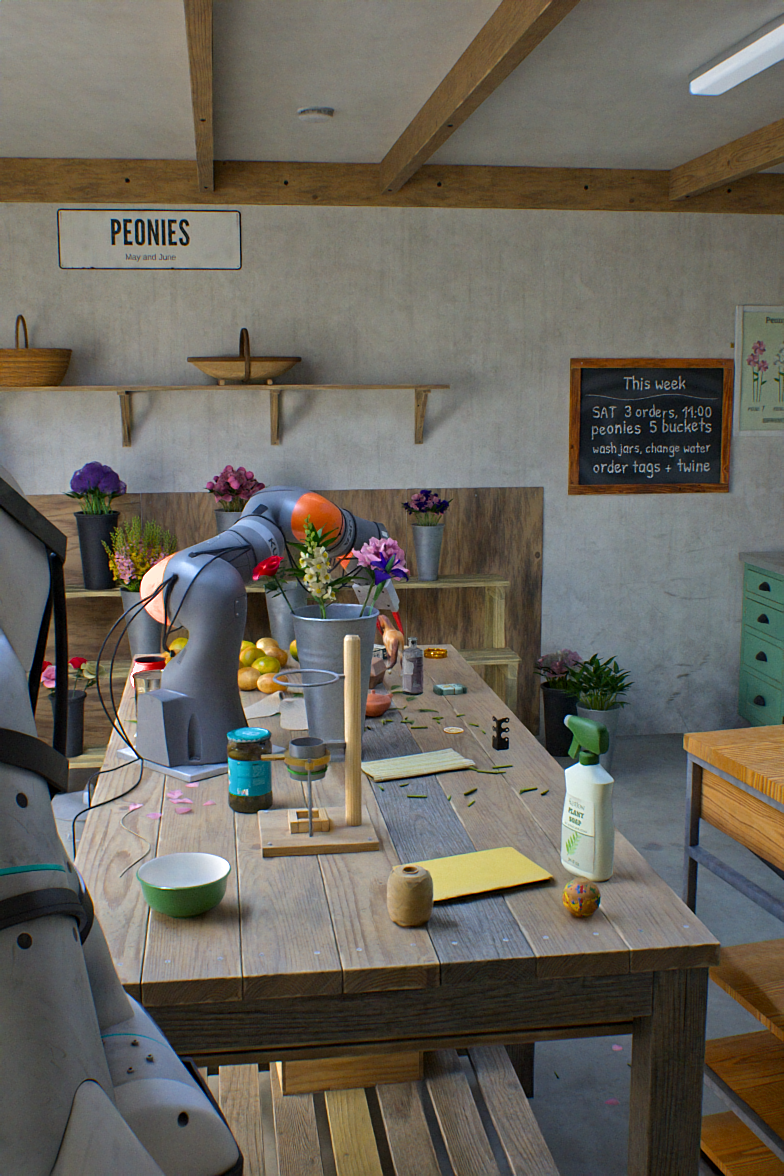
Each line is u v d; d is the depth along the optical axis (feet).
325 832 7.515
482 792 8.421
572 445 19.358
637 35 11.463
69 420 18.318
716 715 20.477
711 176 17.247
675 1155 6.403
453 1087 9.101
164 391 18.442
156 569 8.976
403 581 18.420
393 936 6.230
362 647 8.955
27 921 1.998
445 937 6.217
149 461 18.572
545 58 12.302
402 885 6.275
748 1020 11.191
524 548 19.557
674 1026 6.281
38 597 2.344
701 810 8.844
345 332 18.671
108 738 19.121
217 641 8.825
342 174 18.182
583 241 18.947
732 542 20.041
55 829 2.166
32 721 2.219
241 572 9.378
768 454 19.892
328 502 9.987
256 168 18.002
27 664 2.275
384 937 6.219
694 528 19.915
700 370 19.489
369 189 18.268
